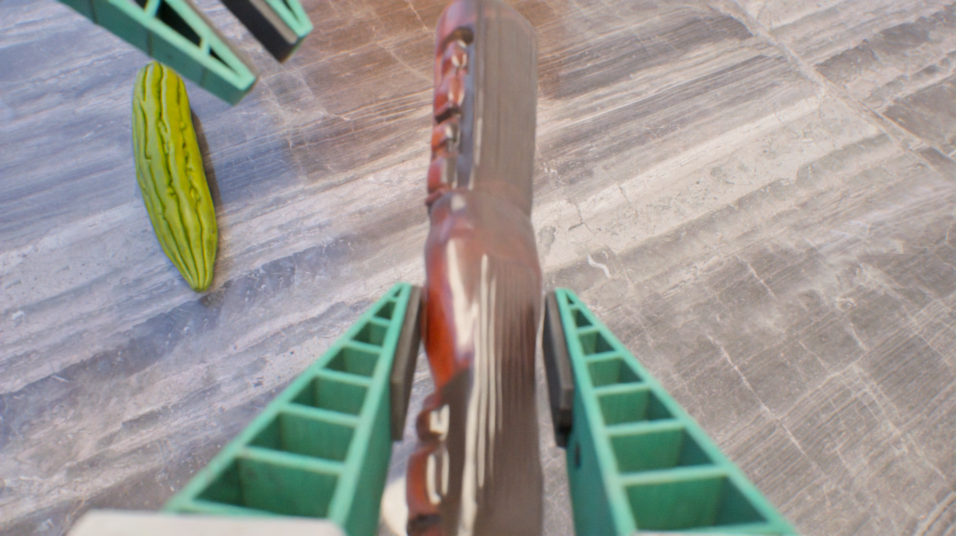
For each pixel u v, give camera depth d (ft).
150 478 0.942
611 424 0.307
